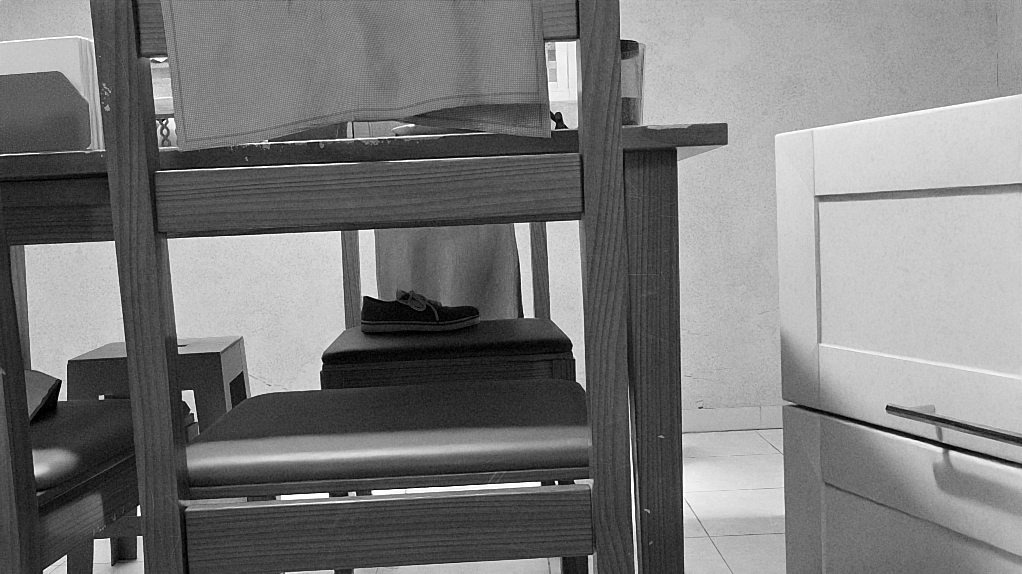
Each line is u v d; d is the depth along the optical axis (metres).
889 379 1.205
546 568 1.885
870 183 1.215
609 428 0.846
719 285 2.966
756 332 2.976
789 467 1.417
